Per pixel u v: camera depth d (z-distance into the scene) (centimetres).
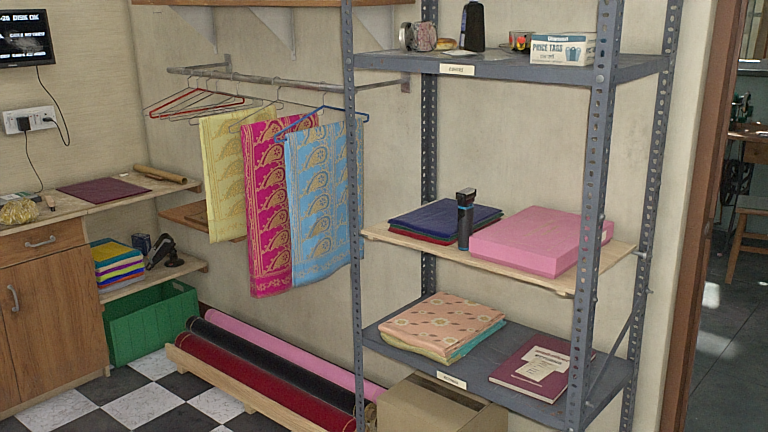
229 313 334.4
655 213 178.9
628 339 195.7
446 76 213.6
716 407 277.6
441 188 226.5
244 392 274.2
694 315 191.1
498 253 171.8
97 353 298.9
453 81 212.3
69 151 315.3
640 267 186.4
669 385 196.0
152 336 324.9
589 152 146.1
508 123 203.2
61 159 313.3
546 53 153.6
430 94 218.0
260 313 316.6
